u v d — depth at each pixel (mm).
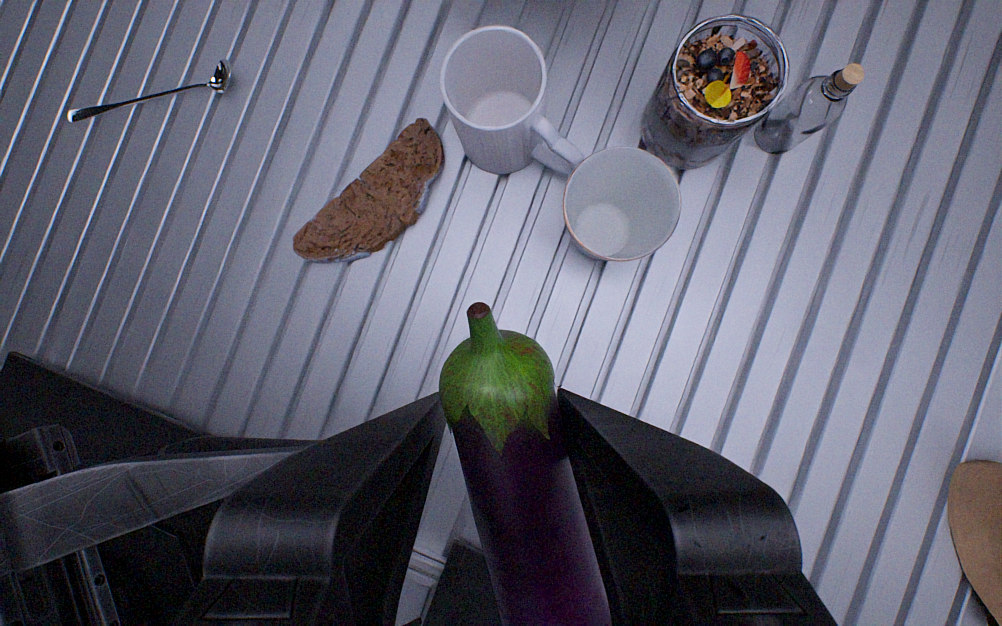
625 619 88
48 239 452
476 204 419
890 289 388
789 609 60
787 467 387
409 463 102
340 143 432
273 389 423
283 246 430
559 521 132
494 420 106
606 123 426
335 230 414
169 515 113
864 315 389
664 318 402
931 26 398
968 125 402
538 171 416
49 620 138
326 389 420
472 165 421
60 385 411
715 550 64
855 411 385
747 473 75
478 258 417
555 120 418
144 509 111
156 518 112
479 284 415
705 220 415
